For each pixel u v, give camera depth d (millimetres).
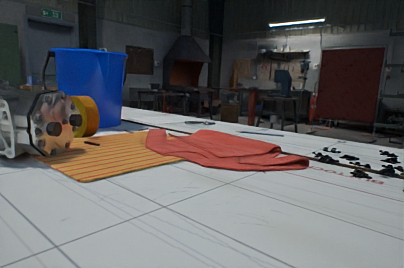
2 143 601
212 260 298
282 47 8557
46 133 589
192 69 9358
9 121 566
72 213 387
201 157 683
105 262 287
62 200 426
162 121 1280
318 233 364
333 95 6099
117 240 327
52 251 301
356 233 368
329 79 6114
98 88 1016
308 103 8260
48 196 438
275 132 1137
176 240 333
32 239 322
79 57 975
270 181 553
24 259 286
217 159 667
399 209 449
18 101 583
